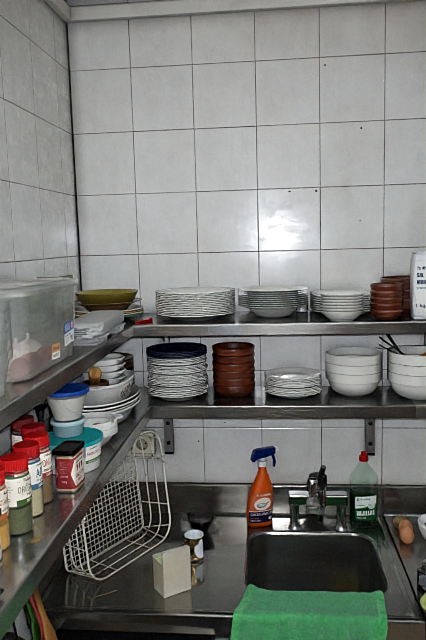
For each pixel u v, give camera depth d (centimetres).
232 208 204.0
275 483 214.9
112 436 160.5
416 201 198.2
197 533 189.5
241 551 191.1
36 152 174.2
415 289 174.0
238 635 157.1
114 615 160.4
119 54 201.1
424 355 190.4
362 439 210.0
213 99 200.1
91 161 206.5
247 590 168.2
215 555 189.0
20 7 164.5
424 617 155.1
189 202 205.1
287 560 203.9
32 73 172.3
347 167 198.9
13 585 91.4
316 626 154.3
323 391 201.2
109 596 168.6
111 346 156.3
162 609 160.9
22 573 94.7
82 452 128.6
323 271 203.9
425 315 174.6
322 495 196.9
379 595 163.9
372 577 193.1
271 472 214.5
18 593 90.7
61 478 124.3
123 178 206.2
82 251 210.8
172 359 188.3
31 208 170.0
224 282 207.5
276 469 214.2
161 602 165.1
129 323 184.9
